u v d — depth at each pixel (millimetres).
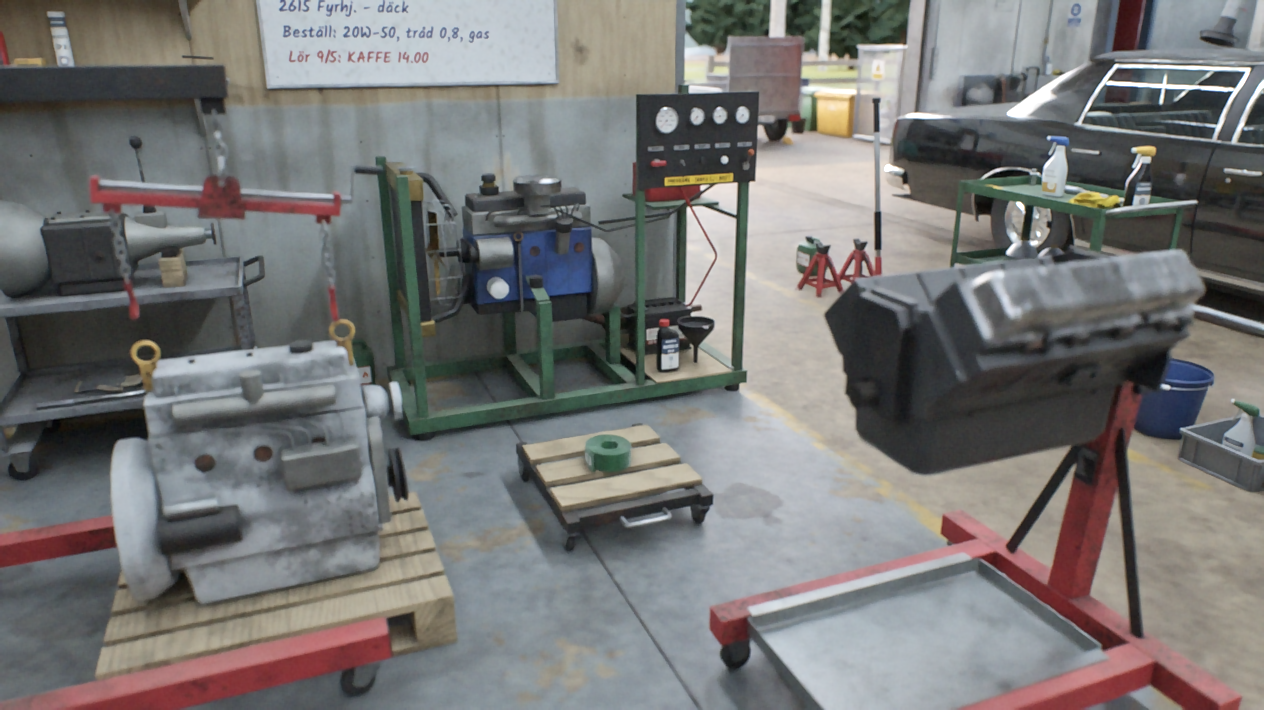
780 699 2123
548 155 4113
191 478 2147
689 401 3868
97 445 3466
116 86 1901
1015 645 2108
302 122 3685
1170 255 1678
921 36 10782
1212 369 4221
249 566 2248
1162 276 1646
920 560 2377
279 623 2171
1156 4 11977
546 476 2875
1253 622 2397
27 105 3319
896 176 6916
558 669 2226
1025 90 11535
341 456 2197
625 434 3178
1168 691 1973
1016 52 11379
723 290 5571
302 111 3672
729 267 6130
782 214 7968
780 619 2186
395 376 3912
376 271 3983
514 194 3627
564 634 2357
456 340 4221
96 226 3143
